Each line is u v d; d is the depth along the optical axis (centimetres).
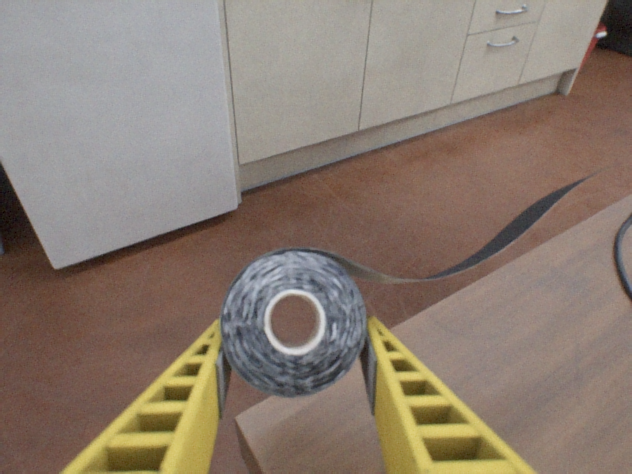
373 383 13.0
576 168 182.4
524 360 22.6
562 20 199.2
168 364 105.6
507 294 26.0
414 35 155.3
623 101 237.4
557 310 25.2
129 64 101.8
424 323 24.1
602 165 185.2
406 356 12.8
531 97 233.4
